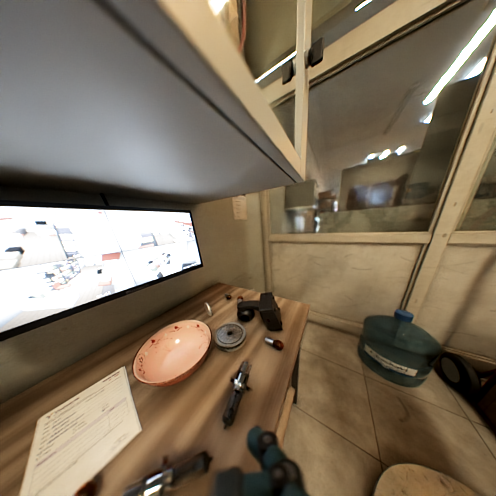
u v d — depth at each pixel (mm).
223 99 103
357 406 624
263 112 137
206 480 158
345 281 938
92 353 336
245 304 399
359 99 1761
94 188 283
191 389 248
